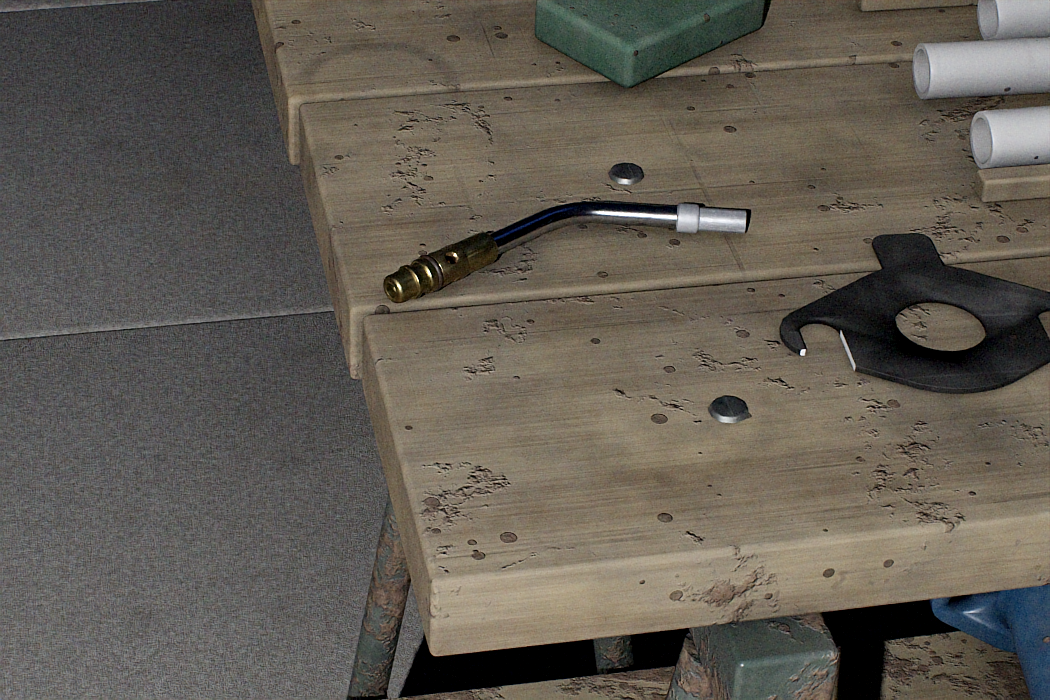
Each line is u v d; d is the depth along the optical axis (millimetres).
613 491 930
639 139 1128
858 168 1117
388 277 1010
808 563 917
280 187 2465
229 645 1943
